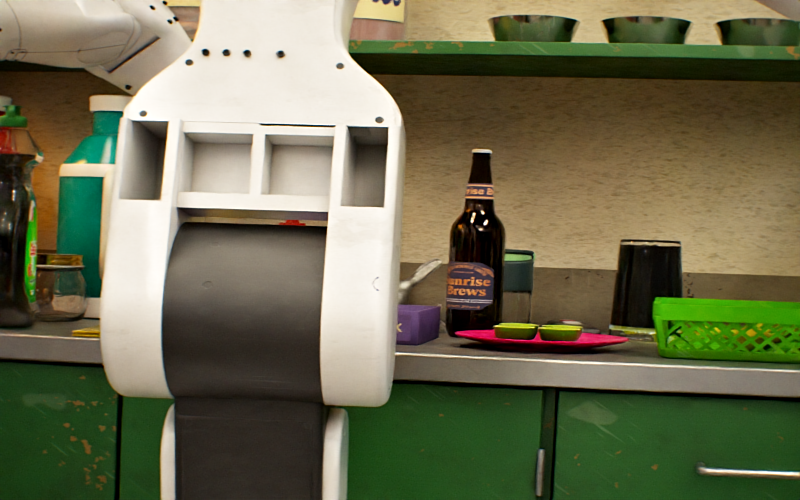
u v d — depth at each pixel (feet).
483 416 4.583
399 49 5.428
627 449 4.509
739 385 4.407
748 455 4.448
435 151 6.127
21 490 4.840
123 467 4.779
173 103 3.599
